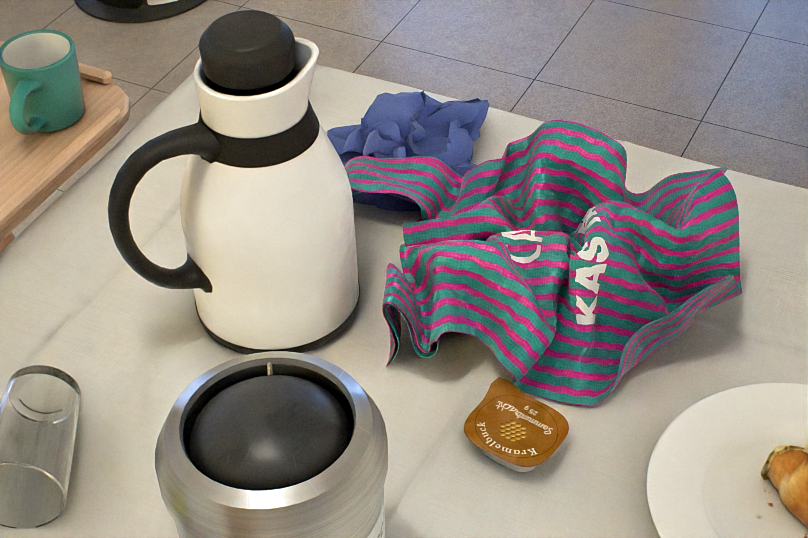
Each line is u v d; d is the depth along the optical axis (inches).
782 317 39.69
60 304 40.94
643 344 37.72
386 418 37.13
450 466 35.80
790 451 33.77
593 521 34.34
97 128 46.05
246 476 28.31
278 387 29.80
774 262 41.48
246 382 30.19
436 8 109.63
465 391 37.79
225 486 27.97
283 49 33.90
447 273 36.95
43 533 34.51
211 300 38.03
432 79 101.99
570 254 37.36
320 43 106.16
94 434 36.95
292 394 29.61
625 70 102.21
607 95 99.82
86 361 39.10
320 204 36.19
